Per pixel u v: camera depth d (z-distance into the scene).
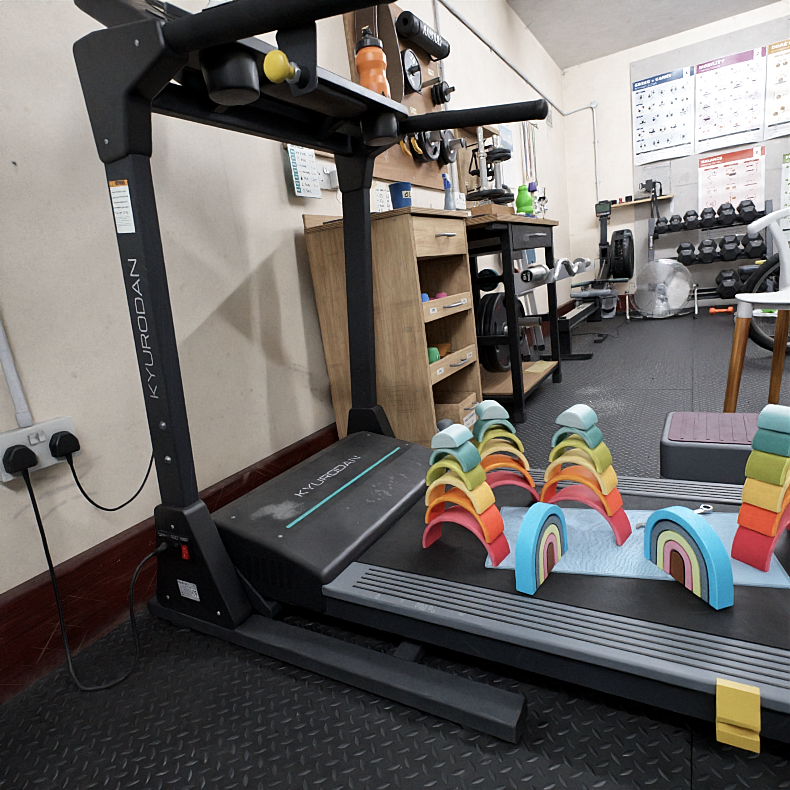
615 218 5.241
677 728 0.732
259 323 1.566
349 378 1.746
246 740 0.808
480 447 1.077
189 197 1.349
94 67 0.795
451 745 0.753
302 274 1.739
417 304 1.545
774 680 0.621
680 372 2.680
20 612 0.983
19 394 0.988
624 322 4.704
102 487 1.150
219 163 1.434
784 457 0.806
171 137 1.302
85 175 1.118
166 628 1.117
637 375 2.737
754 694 0.606
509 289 2.080
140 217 0.845
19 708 0.941
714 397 2.195
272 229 1.615
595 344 3.800
